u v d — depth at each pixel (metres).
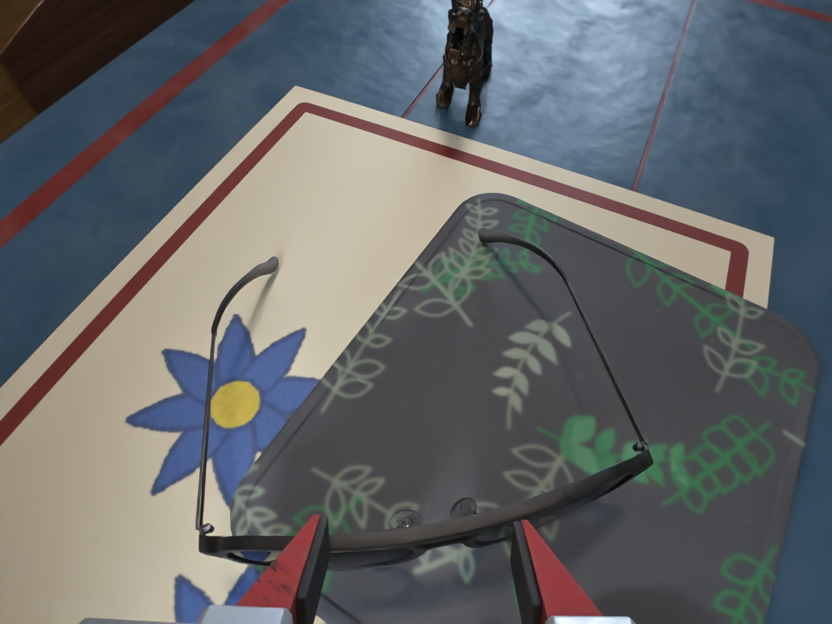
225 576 0.182
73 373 0.224
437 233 0.268
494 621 0.174
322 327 0.238
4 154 0.304
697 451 0.207
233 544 0.144
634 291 0.250
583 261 0.259
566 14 0.393
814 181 0.297
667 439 0.210
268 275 0.254
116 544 0.187
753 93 0.342
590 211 0.280
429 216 0.276
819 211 0.283
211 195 0.283
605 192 0.288
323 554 0.126
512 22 0.385
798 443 0.209
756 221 0.278
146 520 0.192
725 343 0.234
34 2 0.406
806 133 0.320
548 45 0.369
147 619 0.174
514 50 0.364
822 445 0.210
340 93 0.334
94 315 0.240
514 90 0.339
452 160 0.300
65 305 0.244
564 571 0.114
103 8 0.460
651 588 0.180
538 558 0.118
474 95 0.312
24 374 0.223
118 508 0.194
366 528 0.190
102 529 0.189
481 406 0.217
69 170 0.295
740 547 0.187
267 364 0.228
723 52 0.369
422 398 0.218
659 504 0.196
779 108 0.334
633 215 0.279
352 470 0.202
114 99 0.333
